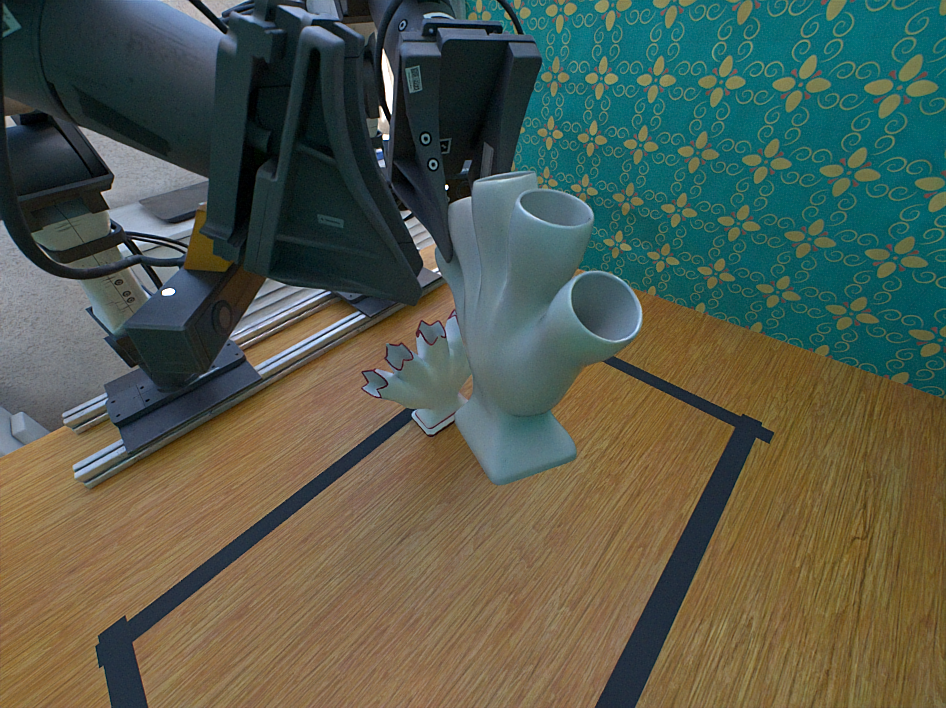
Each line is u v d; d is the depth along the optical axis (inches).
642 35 22.75
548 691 13.28
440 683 13.63
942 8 15.40
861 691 12.76
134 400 23.05
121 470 21.33
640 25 22.58
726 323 27.51
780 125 20.48
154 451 22.19
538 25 26.61
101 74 5.14
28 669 14.76
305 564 16.99
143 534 18.54
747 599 14.91
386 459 20.81
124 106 5.38
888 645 13.60
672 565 15.97
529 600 15.38
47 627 15.80
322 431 22.56
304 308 31.08
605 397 23.07
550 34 26.35
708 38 20.77
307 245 6.73
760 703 12.71
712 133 22.74
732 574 15.59
